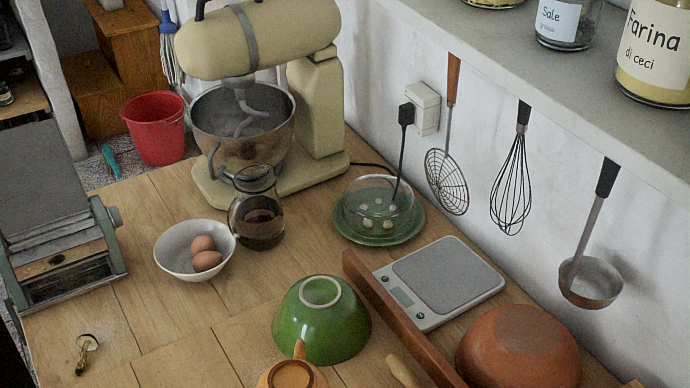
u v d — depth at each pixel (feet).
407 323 3.612
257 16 4.118
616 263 3.345
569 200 3.489
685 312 3.071
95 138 10.196
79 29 10.699
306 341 3.563
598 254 3.435
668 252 3.042
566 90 2.331
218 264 4.121
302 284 3.673
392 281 4.080
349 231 4.434
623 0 2.810
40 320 3.957
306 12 4.238
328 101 4.661
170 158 9.693
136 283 4.169
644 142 2.093
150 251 4.381
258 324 3.819
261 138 4.349
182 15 8.702
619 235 3.266
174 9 8.952
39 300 3.995
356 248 4.379
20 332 4.086
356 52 4.966
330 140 4.870
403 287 4.042
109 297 4.084
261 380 2.934
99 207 4.027
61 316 3.977
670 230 2.991
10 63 9.969
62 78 9.077
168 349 3.696
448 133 3.731
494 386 3.384
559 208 3.576
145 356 3.662
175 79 9.129
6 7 9.692
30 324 3.935
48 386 3.613
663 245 3.053
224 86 4.807
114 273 4.157
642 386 3.303
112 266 4.184
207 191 4.685
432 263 4.180
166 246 4.225
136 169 9.699
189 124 10.404
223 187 4.716
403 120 4.234
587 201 3.378
